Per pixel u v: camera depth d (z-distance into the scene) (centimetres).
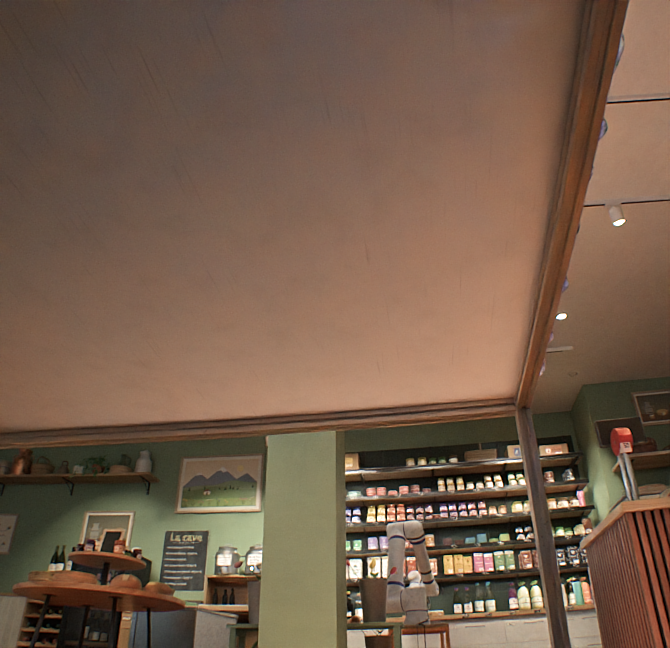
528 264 91.8
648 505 221.6
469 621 455.2
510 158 73.4
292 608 238.6
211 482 599.3
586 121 65.1
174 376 122.1
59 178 74.9
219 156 72.8
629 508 222.3
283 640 231.5
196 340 110.1
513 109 67.0
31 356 114.8
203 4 55.7
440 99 66.0
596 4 52.5
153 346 111.8
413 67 62.4
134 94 64.4
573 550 486.4
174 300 99.1
